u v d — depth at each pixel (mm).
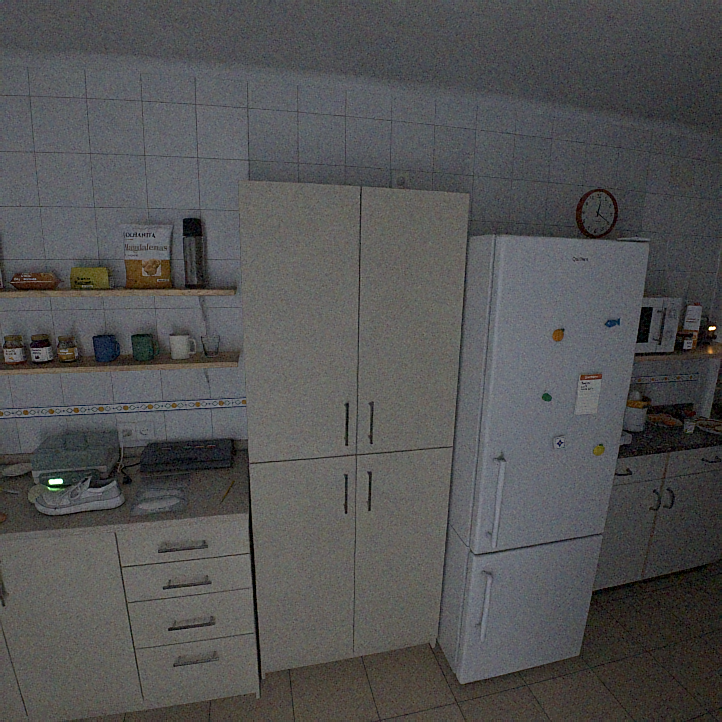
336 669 1909
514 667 1844
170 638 1587
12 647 1453
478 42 1459
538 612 1799
